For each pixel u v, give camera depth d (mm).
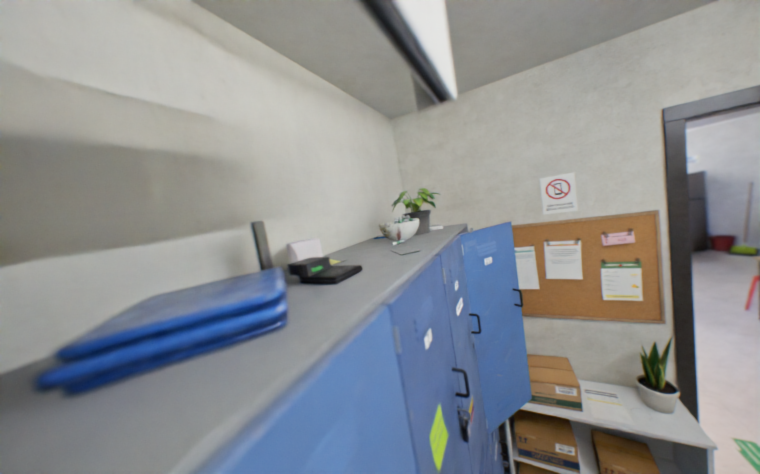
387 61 986
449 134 1482
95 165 434
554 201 1295
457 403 631
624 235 1182
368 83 1130
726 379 2072
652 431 1035
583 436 1393
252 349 277
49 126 394
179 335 267
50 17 406
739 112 3883
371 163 1335
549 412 1200
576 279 1299
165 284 503
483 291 963
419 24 247
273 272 459
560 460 1261
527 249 1381
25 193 368
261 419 182
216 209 605
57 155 398
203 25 623
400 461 342
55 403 235
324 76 1016
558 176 1270
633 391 1235
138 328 262
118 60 475
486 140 1396
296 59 883
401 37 223
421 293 483
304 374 227
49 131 394
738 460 1518
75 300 399
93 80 443
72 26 427
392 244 861
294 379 225
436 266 593
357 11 718
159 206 507
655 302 1171
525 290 1421
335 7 691
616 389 1262
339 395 247
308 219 876
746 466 1483
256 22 697
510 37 963
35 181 377
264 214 722
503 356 1022
